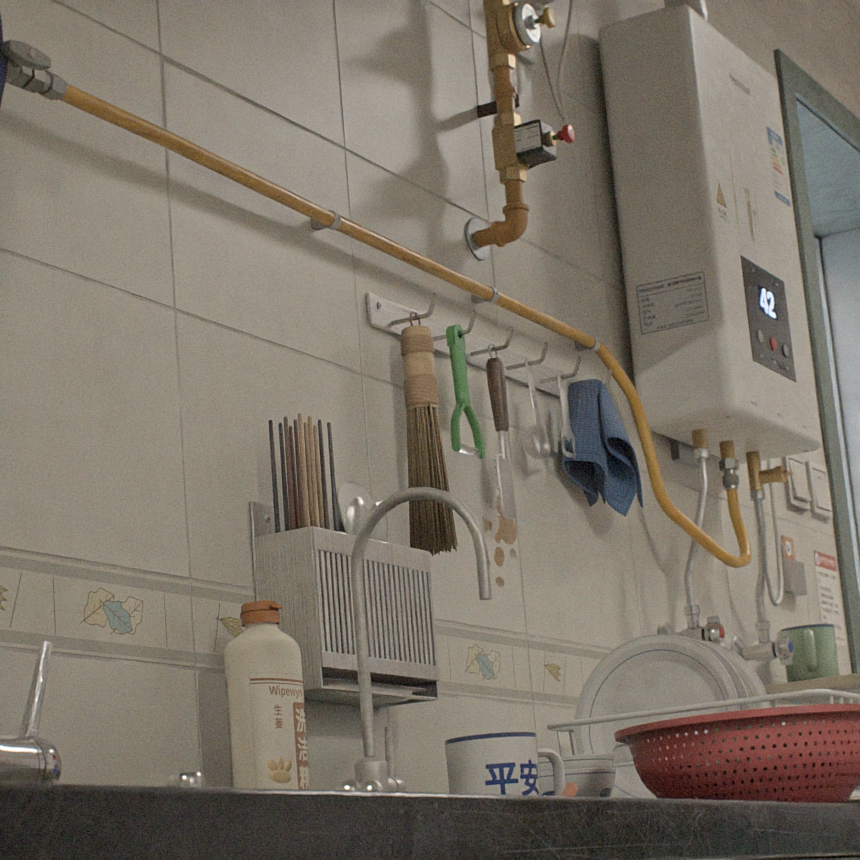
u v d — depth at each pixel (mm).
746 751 1867
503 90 2574
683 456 3001
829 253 4620
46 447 1784
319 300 2222
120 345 1902
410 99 2490
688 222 2885
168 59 2056
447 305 2477
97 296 1885
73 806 880
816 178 4255
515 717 2439
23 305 1792
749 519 3226
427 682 2159
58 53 1900
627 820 1347
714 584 3053
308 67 2292
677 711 2191
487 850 1181
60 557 1775
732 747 1869
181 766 1868
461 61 2630
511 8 2573
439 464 2280
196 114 2081
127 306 1922
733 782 1893
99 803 895
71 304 1850
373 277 2333
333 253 2266
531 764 1949
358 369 2268
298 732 1885
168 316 1976
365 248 2330
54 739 1725
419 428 2284
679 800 1428
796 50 3884
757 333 2942
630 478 2682
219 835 965
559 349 2730
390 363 2332
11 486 1736
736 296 2901
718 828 1475
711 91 2964
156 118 2018
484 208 2612
